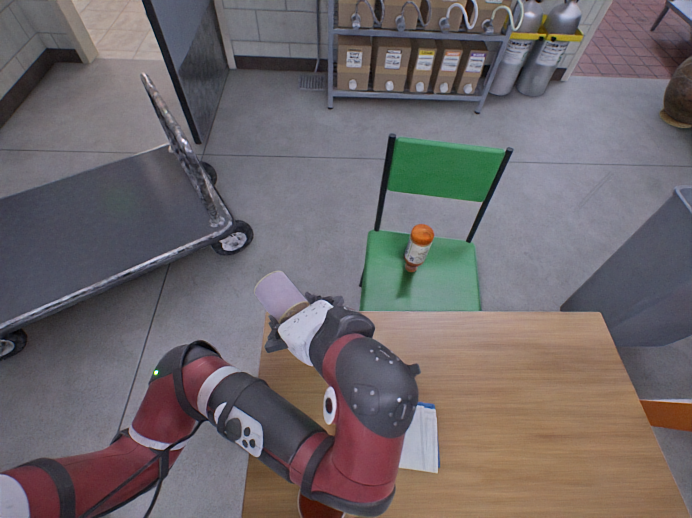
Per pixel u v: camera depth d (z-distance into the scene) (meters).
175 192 1.611
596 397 0.759
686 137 2.508
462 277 1.244
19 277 1.338
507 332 0.831
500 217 2.009
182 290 1.662
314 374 0.757
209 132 2.290
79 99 2.412
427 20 1.955
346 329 0.506
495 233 1.943
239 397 0.559
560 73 2.794
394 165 1.112
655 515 0.648
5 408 1.353
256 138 2.280
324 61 2.679
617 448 0.706
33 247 1.414
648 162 2.337
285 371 0.757
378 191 2.074
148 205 1.561
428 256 1.286
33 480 0.435
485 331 0.830
